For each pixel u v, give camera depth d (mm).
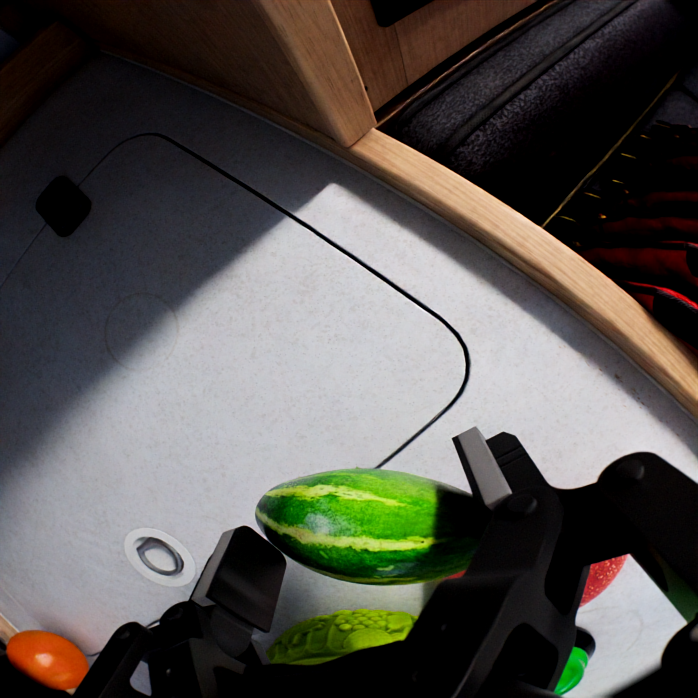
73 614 256
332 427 227
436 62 240
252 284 242
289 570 224
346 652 160
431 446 216
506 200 392
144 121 271
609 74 297
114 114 279
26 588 268
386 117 269
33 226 284
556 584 64
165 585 238
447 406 231
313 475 126
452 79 249
